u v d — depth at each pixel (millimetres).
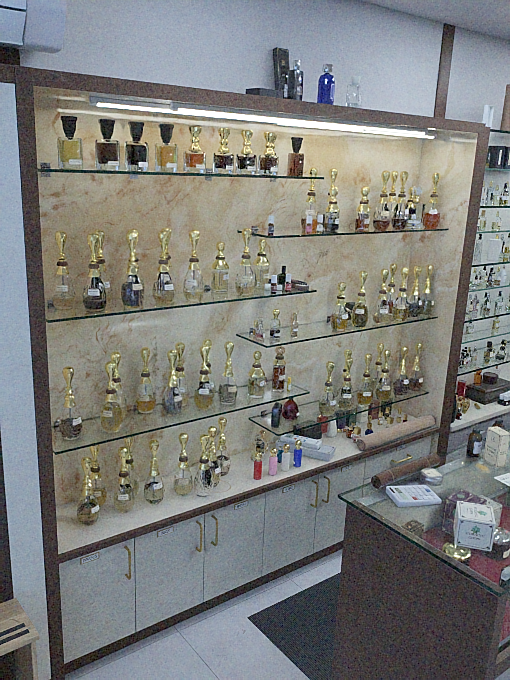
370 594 1887
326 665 2402
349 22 2677
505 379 4178
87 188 2156
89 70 2076
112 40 2097
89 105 2091
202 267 2516
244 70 2427
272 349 2850
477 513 1706
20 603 2033
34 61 1968
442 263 3115
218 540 2557
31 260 1785
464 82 3215
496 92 3392
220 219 2512
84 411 2355
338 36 2660
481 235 3340
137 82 1846
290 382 2727
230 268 2600
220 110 2093
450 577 1631
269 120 2317
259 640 2521
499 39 3300
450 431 3432
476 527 1675
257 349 2796
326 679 2336
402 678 1824
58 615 2129
